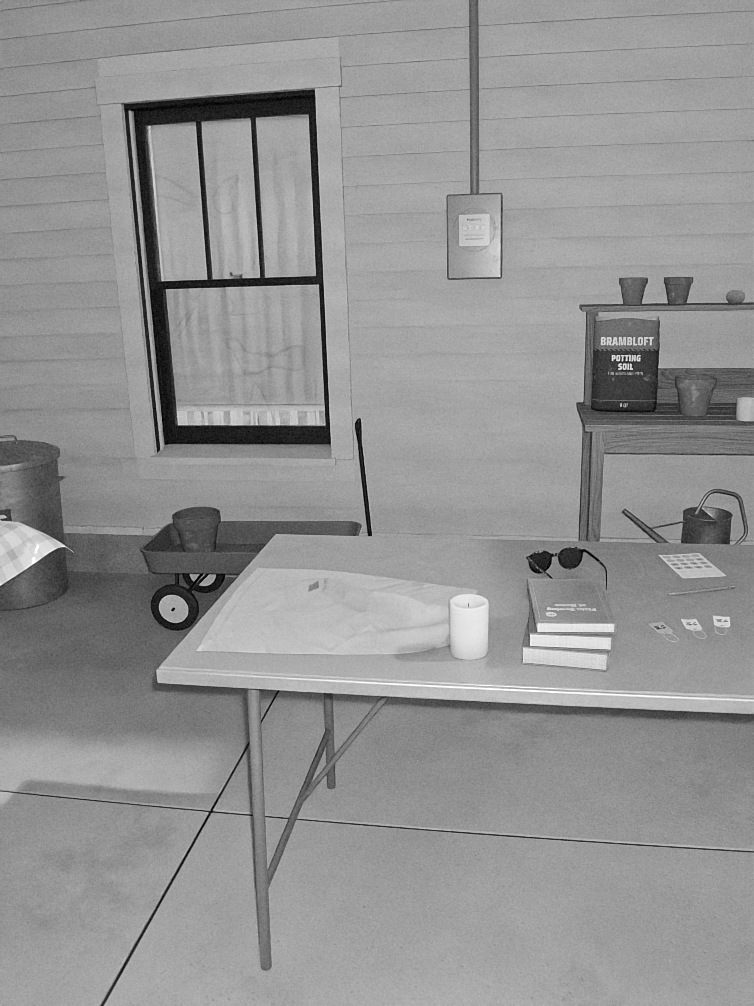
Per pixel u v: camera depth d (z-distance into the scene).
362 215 3.433
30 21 3.424
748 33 3.014
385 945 1.786
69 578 4.010
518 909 1.875
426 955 1.755
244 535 3.680
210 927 1.848
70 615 3.577
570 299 3.388
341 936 1.814
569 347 3.434
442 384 3.569
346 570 1.932
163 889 1.968
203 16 3.306
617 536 3.616
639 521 3.227
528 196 3.301
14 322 3.808
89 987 1.689
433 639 1.562
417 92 3.261
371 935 1.815
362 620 1.654
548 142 3.232
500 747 2.515
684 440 2.976
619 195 3.244
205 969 1.733
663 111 3.134
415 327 3.523
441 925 1.837
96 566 4.075
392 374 3.586
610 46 3.101
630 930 1.799
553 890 1.928
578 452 3.547
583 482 3.481
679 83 3.105
